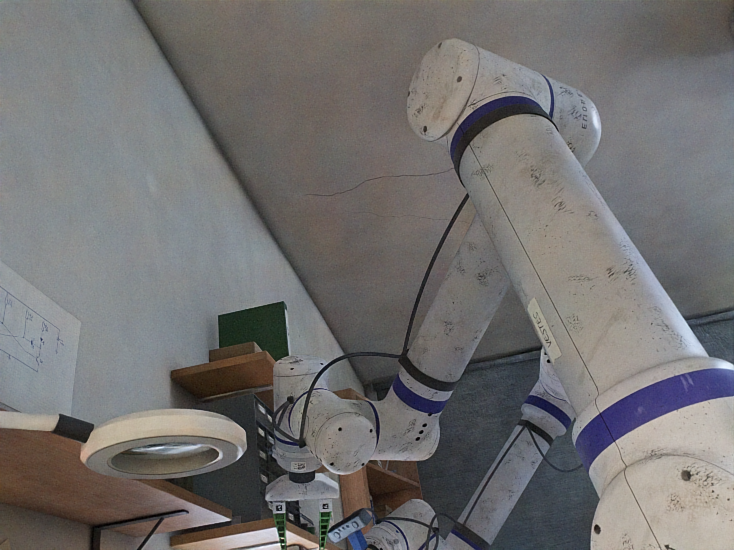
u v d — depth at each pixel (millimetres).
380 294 3433
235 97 2135
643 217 3127
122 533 1168
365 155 2468
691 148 2708
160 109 1823
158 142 1754
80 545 1048
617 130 2543
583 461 599
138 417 502
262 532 1331
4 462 754
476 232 1016
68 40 1378
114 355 1283
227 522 1371
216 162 2240
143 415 504
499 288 1031
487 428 4218
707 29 2160
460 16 1980
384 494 3749
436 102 852
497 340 4179
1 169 1057
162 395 1451
